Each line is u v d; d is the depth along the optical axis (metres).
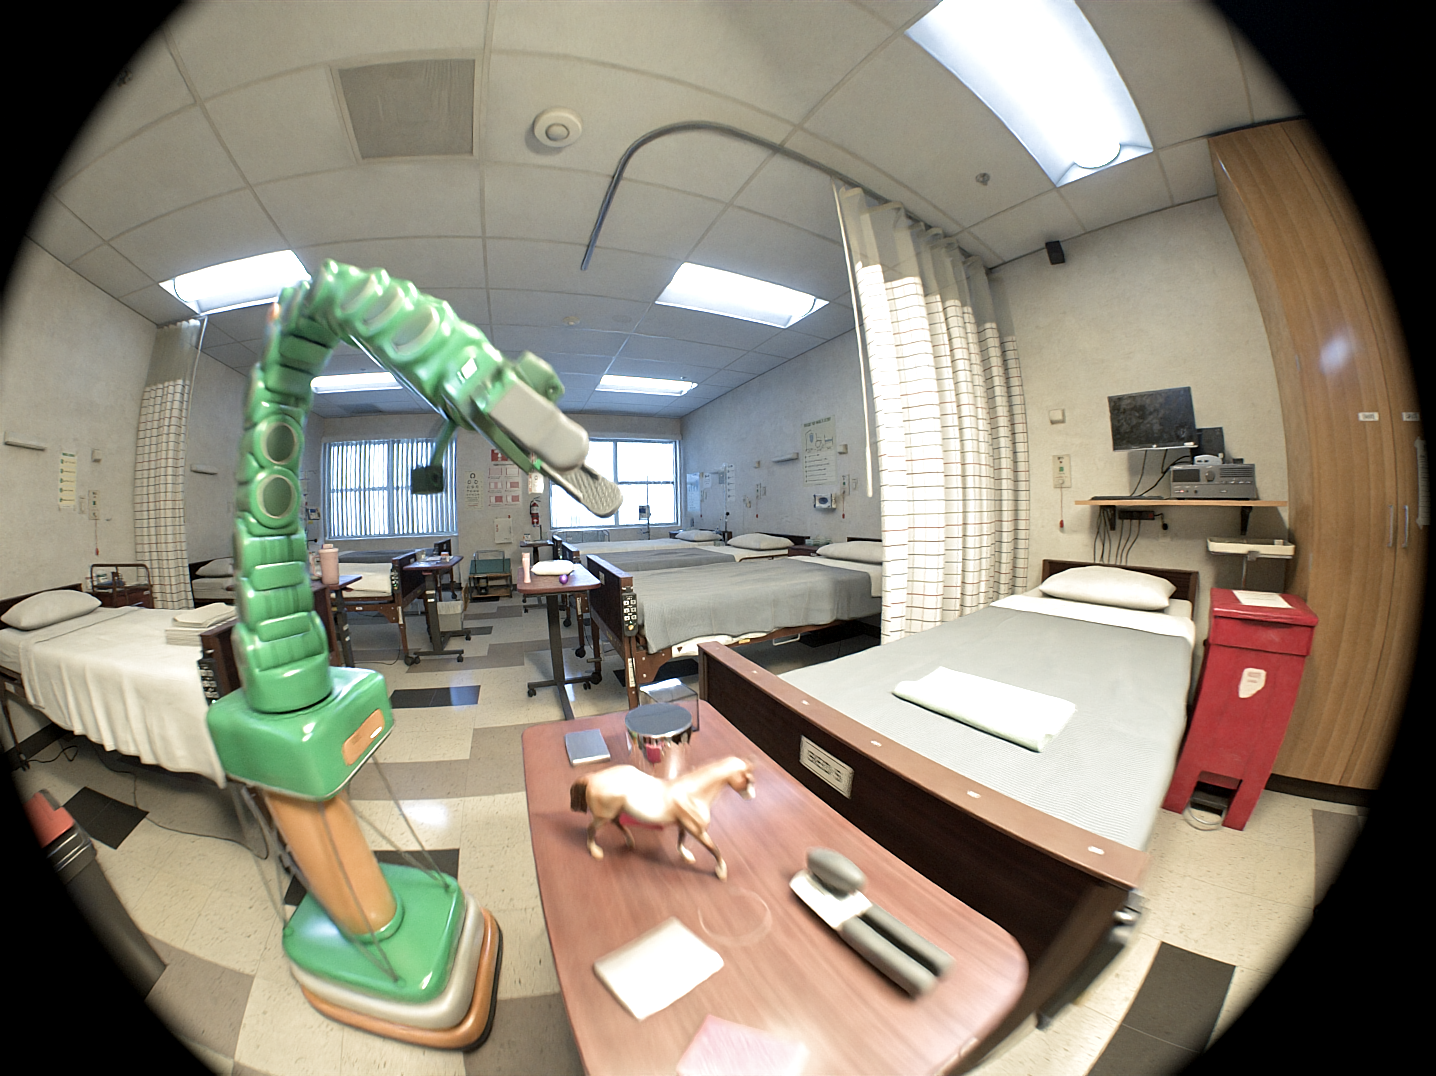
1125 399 1.218
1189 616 0.881
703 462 6.230
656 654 1.727
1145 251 1.054
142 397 1.121
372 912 0.424
